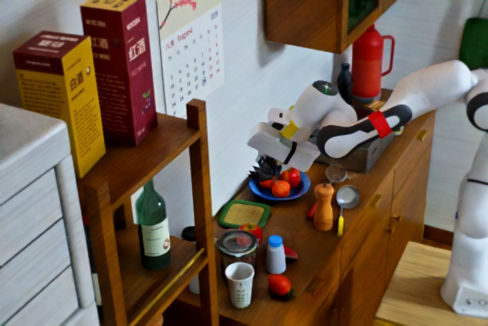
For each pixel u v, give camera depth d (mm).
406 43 3452
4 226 1276
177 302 2303
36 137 1291
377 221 2897
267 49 2711
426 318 2319
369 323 3148
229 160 2652
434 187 3728
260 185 2745
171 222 2402
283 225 2580
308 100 2125
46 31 1615
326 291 2547
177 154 1740
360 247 2784
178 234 2458
